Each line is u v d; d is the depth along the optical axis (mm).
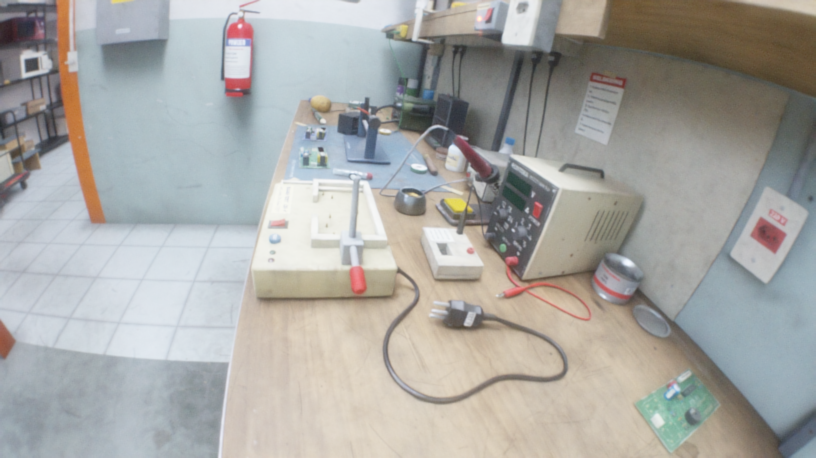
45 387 664
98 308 1080
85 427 640
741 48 210
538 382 305
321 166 733
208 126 1574
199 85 1439
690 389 289
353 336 327
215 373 1033
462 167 881
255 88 1551
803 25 98
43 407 601
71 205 1685
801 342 210
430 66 1456
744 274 313
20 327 789
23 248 1166
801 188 226
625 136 527
